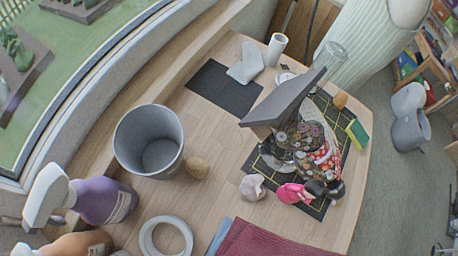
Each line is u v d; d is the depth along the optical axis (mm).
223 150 426
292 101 264
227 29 575
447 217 1409
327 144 346
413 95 1516
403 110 1685
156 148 400
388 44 383
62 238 176
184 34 457
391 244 1209
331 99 537
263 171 418
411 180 1538
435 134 2013
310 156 353
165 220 306
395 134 1620
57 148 223
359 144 471
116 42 294
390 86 2106
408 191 1473
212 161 413
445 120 2343
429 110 1779
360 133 478
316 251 281
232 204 383
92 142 313
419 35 1532
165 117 331
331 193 377
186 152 412
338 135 489
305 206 398
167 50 427
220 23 495
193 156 374
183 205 366
